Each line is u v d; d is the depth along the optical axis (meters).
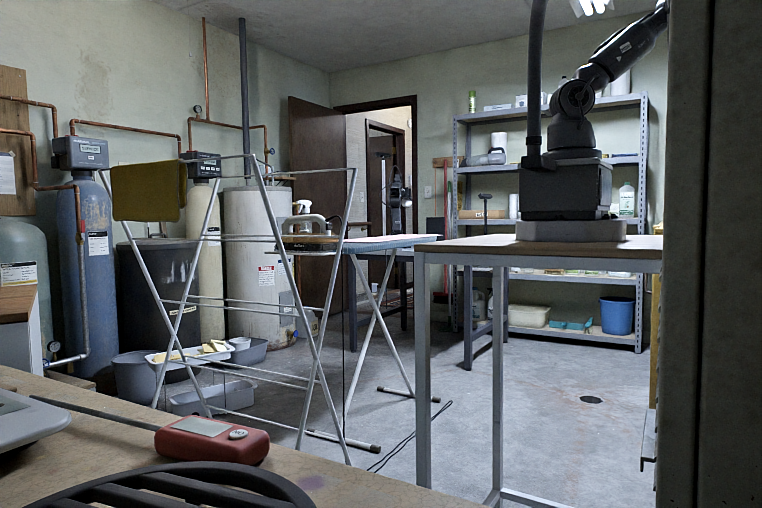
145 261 2.868
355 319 3.578
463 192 4.375
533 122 0.952
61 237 2.639
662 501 0.256
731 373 0.236
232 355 3.203
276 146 4.364
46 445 0.302
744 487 0.237
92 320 2.682
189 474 0.236
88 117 2.958
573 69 3.849
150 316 2.898
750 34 0.223
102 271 2.709
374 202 6.588
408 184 6.572
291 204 3.795
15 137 2.619
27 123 2.665
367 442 2.168
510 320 3.928
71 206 2.612
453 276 4.109
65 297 2.664
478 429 2.283
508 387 2.826
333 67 4.823
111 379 2.769
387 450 2.092
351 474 0.263
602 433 2.225
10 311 1.151
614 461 1.975
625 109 3.690
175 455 0.277
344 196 5.073
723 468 0.241
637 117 3.654
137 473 0.232
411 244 2.278
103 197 2.716
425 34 3.974
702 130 0.236
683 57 0.237
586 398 2.684
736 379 0.235
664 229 0.247
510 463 1.970
